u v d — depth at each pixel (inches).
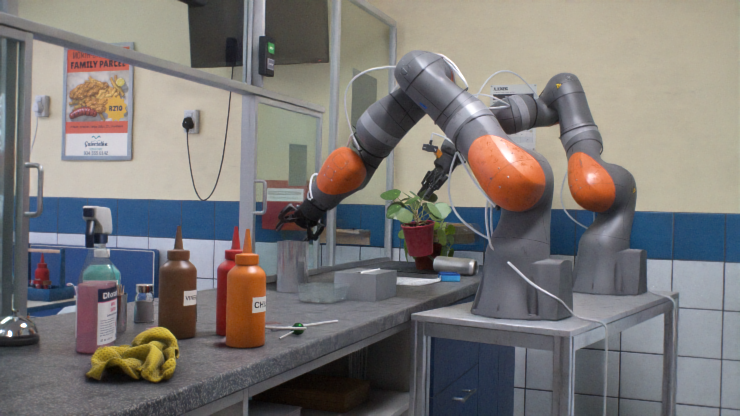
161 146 171.49
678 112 136.15
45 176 182.11
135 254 170.90
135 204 173.61
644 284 110.05
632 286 107.72
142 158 173.13
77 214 178.91
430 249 111.87
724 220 133.61
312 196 99.06
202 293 92.54
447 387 101.77
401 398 93.07
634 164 138.58
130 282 171.32
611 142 139.89
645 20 138.00
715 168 134.15
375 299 88.57
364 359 95.62
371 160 99.45
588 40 141.26
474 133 86.14
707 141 134.58
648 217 137.70
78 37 70.24
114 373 48.29
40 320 69.64
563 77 117.25
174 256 62.27
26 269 65.51
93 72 177.09
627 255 108.58
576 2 141.98
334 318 75.16
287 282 94.95
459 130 87.51
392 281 93.67
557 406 76.37
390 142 94.42
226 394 50.59
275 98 104.91
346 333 68.93
